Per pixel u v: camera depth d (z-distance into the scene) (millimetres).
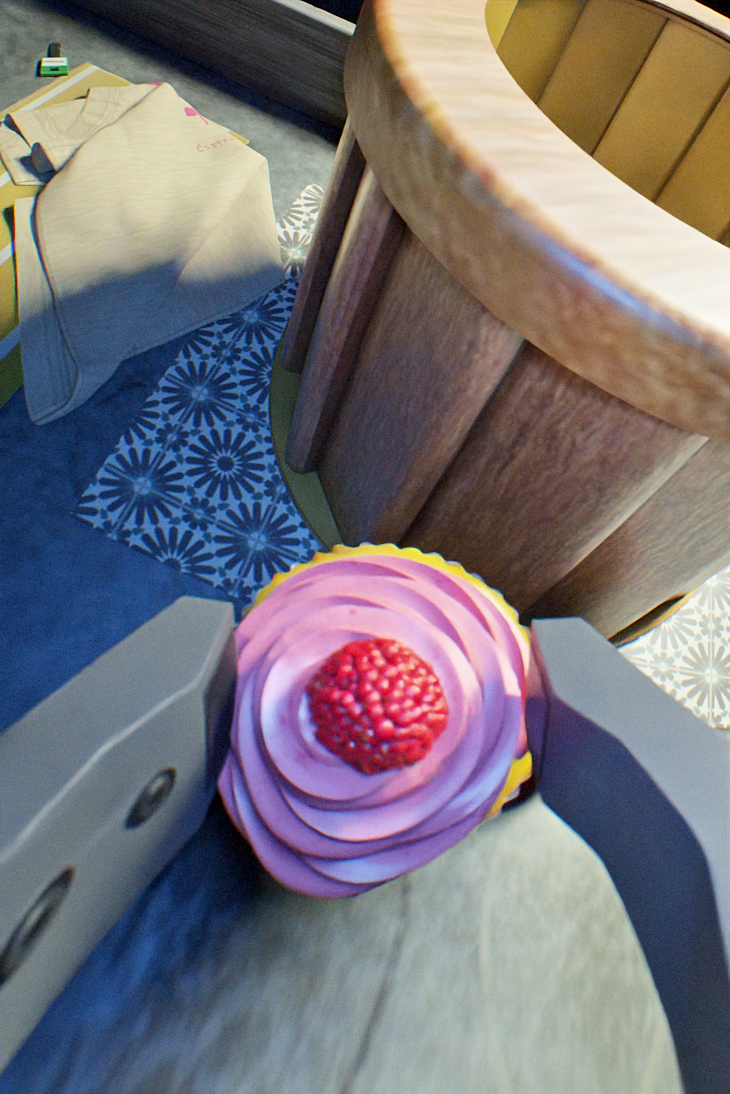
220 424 305
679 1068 55
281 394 327
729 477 208
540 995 183
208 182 403
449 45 204
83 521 232
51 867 54
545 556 224
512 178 164
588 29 363
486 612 117
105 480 251
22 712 180
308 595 102
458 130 170
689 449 182
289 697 77
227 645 83
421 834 79
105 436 267
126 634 209
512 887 199
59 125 380
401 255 219
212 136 440
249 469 296
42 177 348
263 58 504
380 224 210
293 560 271
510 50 339
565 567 225
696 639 327
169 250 353
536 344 164
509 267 160
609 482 196
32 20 450
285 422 315
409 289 215
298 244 425
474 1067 169
